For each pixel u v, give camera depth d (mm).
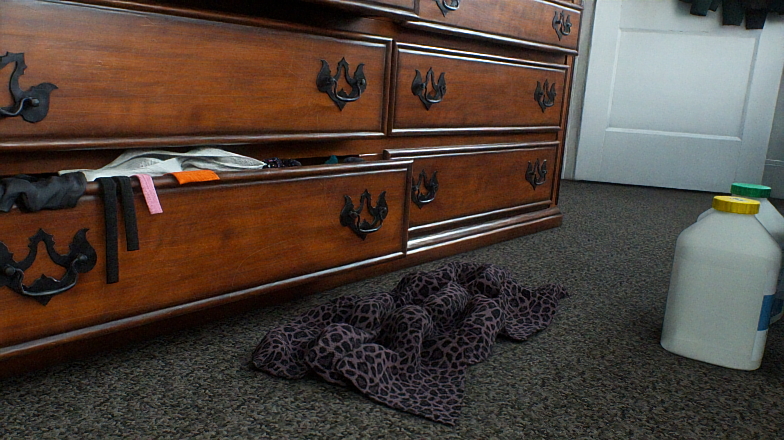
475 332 965
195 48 871
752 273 948
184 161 927
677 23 2769
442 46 1379
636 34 2817
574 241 1769
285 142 1021
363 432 737
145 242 792
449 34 1341
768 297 954
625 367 964
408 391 838
